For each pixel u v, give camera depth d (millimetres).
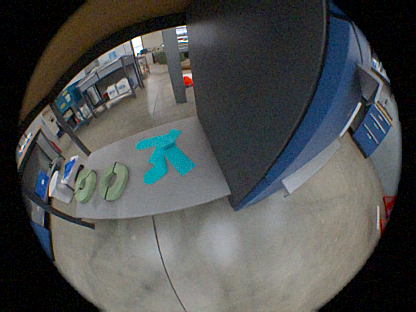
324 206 402
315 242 279
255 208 499
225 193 404
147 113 1153
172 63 852
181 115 1047
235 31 96
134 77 1694
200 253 372
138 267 276
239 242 397
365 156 464
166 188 425
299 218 412
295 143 92
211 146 543
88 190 347
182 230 448
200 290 226
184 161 503
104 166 499
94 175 437
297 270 204
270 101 107
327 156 201
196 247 392
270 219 448
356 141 651
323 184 499
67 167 420
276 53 67
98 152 581
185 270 307
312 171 183
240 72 138
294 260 258
